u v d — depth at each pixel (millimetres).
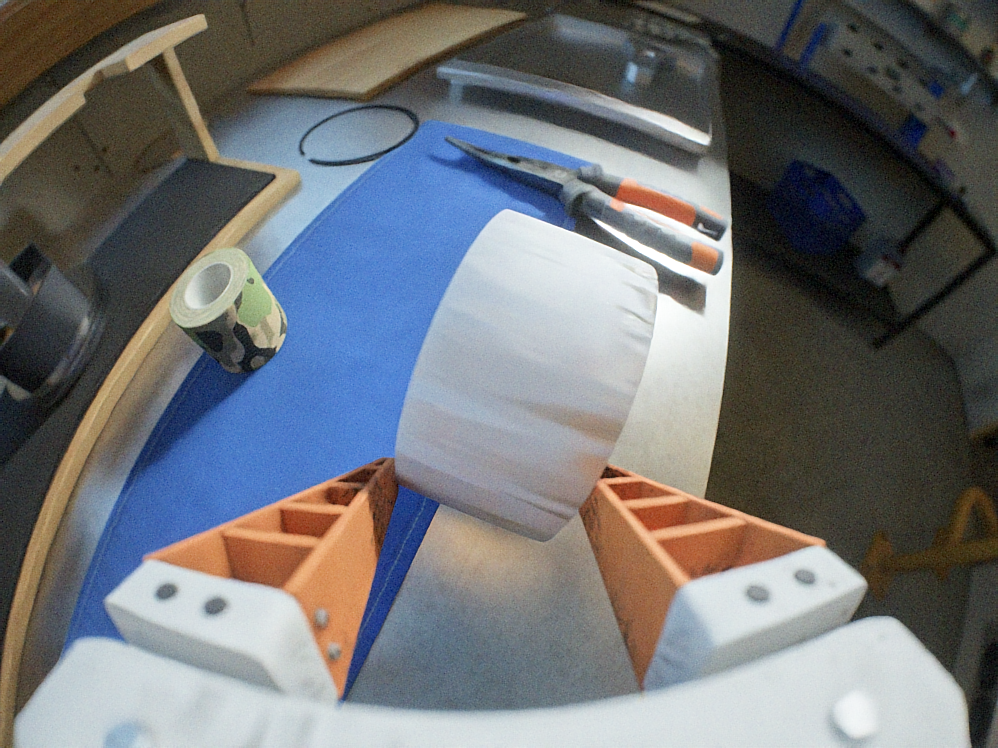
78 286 155
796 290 1562
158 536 138
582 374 83
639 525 67
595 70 410
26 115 125
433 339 85
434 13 514
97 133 228
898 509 1067
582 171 251
